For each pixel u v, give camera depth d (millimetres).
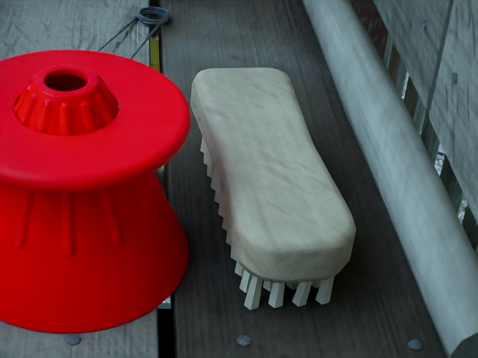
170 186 518
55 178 377
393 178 494
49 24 660
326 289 446
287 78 528
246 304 445
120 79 443
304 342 431
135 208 428
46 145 394
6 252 417
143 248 432
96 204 414
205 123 497
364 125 540
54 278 415
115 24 667
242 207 429
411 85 1053
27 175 377
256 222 419
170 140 406
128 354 414
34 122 406
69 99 402
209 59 636
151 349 418
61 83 433
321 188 444
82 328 421
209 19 685
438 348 434
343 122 588
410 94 1057
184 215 498
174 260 452
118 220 421
